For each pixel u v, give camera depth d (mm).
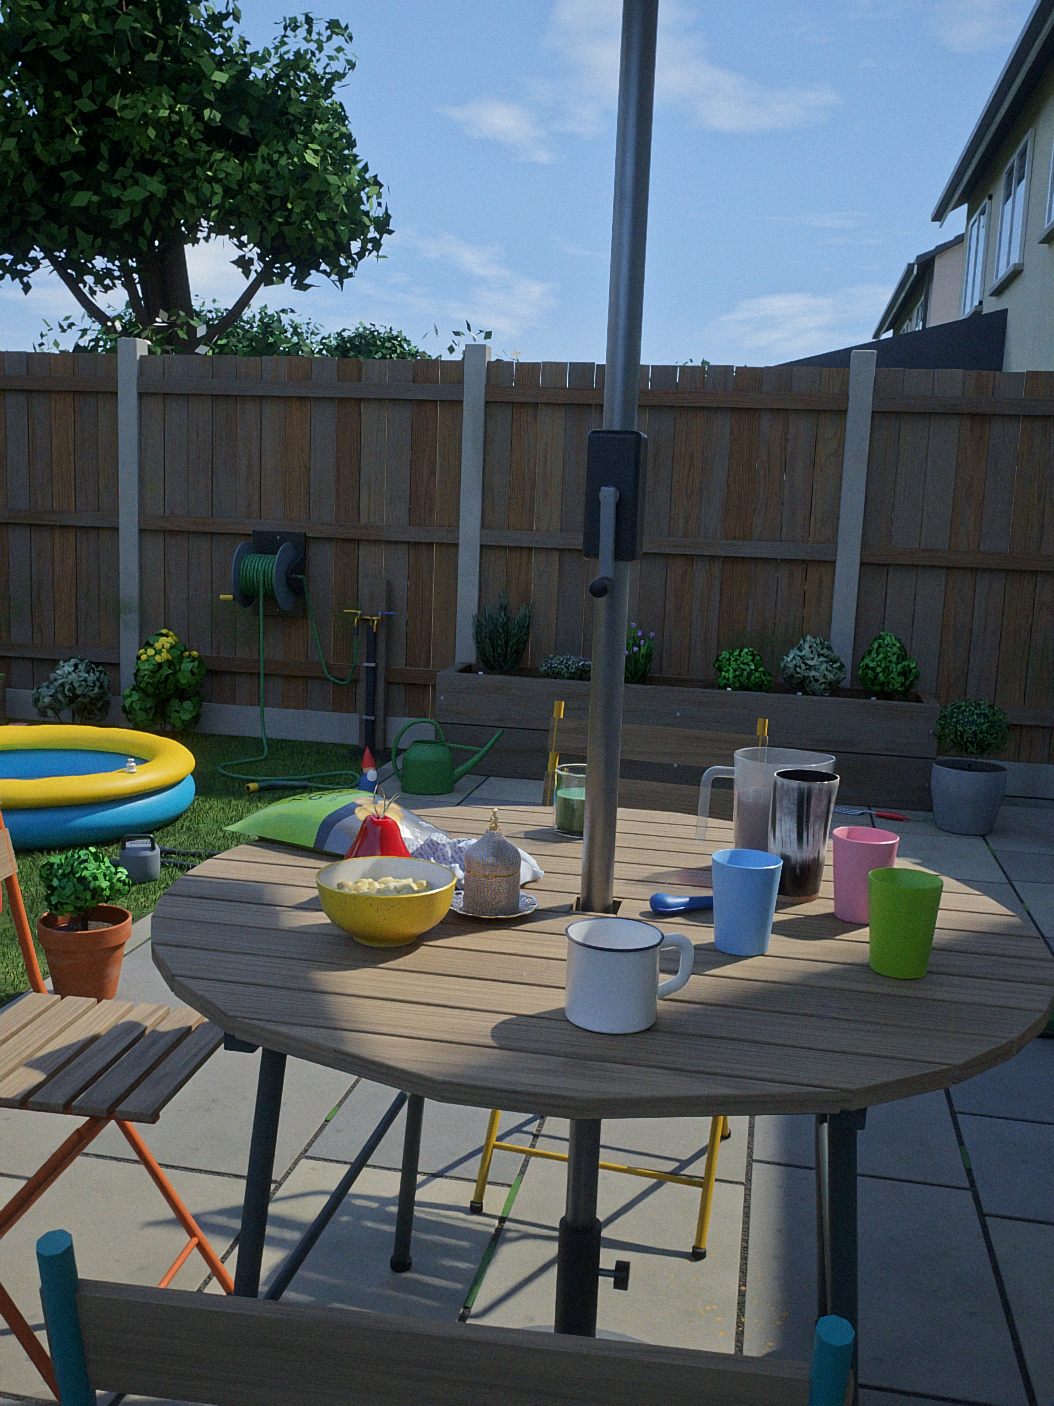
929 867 4481
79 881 2974
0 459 6397
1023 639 5588
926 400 5495
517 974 1287
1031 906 4077
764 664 5815
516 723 5603
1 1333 1847
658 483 5791
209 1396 671
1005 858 4639
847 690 5698
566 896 1547
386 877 1440
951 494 5558
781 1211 2249
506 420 5882
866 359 5518
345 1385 655
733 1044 1140
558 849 1754
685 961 1201
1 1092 1570
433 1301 1958
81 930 3030
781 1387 617
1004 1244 2173
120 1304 654
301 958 1311
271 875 1584
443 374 5908
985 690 5646
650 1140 2479
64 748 5143
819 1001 1248
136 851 3936
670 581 5846
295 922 1416
